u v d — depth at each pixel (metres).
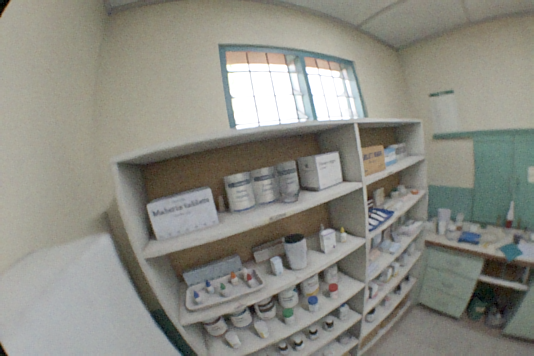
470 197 1.160
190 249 0.707
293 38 0.896
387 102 1.320
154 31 0.561
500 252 0.599
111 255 0.202
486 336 0.442
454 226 1.079
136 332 0.165
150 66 0.586
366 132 1.166
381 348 1.050
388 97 1.331
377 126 1.129
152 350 0.173
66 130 0.299
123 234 0.576
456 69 0.975
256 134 0.594
